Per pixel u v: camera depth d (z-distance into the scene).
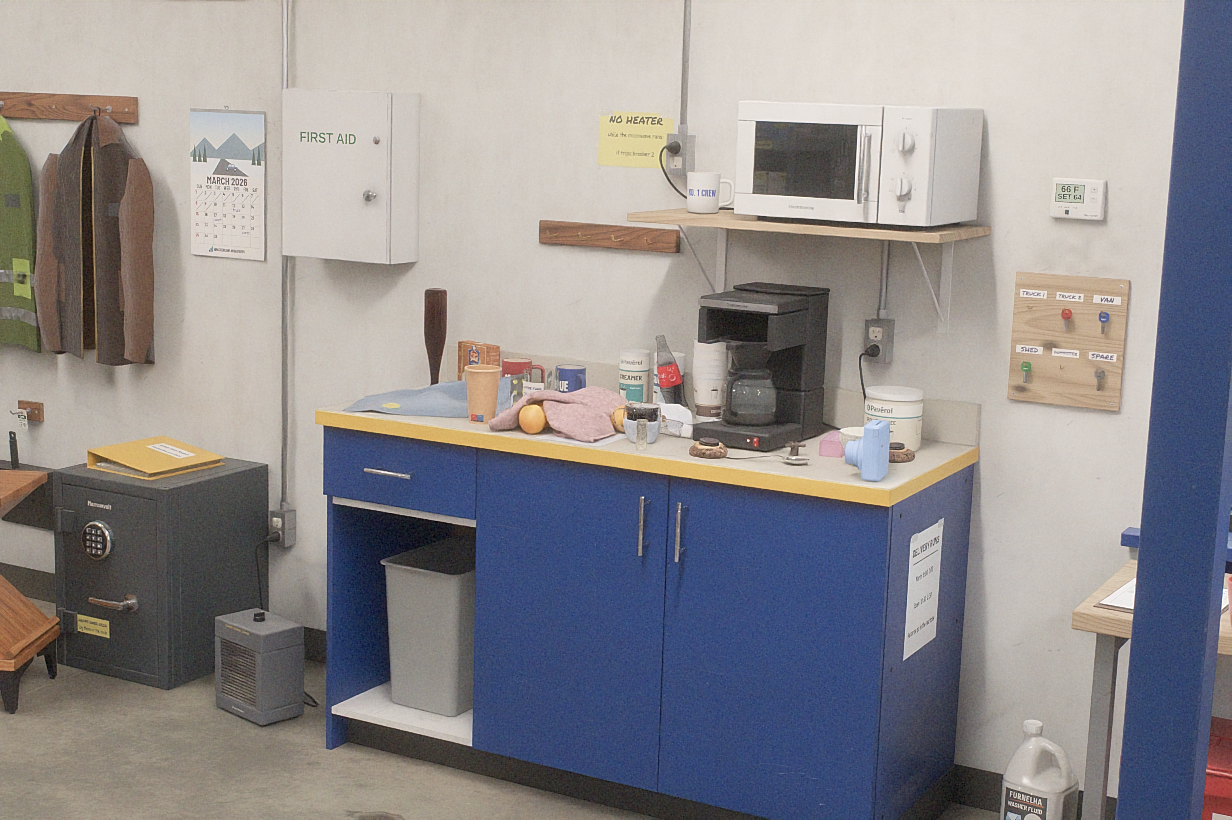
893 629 3.917
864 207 3.963
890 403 4.139
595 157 4.696
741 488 3.973
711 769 4.107
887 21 4.268
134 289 5.369
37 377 5.786
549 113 4.744
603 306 4.745
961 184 4.081
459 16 4.837
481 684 4.387
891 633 3.908
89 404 5.691
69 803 4.273
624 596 4.156
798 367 4.239
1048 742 4.163
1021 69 4.130
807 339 4.224
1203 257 2.115
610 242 4.684
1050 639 4.281
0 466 5.793
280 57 5.144
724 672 4.057
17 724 4.779
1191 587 2.174
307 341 5.236
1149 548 2.192
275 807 4.290
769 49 4.421
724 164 4.521
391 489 4.438
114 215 5.386
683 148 4.512
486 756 4.520
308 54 5.095
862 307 4.396
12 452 5.754
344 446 4.490
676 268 4.626
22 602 5.093
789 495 3.919
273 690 4.818
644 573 4.122
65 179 5.461
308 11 5.075
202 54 5.280
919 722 4.153
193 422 5.491
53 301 5.539
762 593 3.983
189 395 5.484
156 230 5.458
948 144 3.972
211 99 5.286
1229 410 2.137
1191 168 2.107
